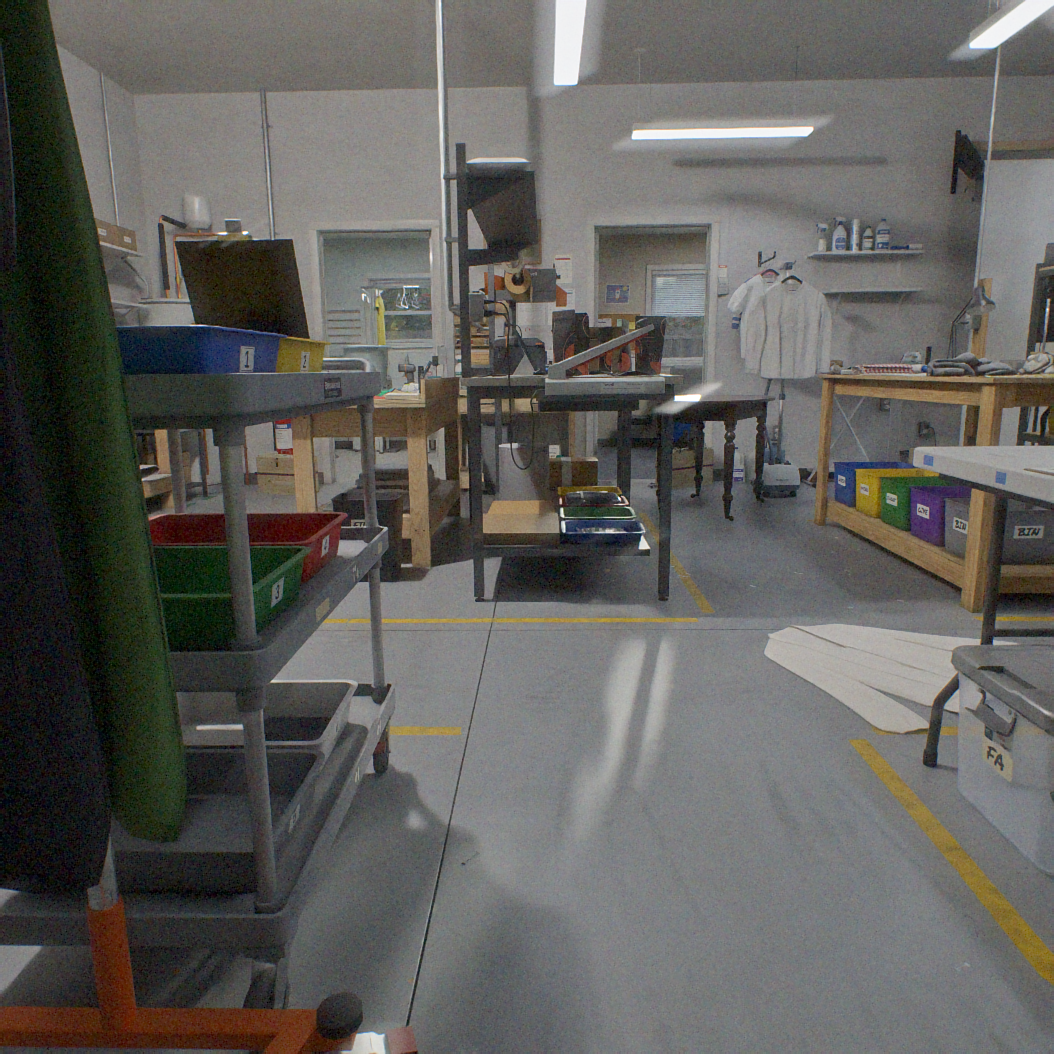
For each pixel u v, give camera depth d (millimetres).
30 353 577
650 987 1200
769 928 1323
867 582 3427
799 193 6096
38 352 582
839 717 2114
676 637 2756
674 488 6137
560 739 2007
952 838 1568
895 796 1723
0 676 474
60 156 538
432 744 1988
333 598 1331
